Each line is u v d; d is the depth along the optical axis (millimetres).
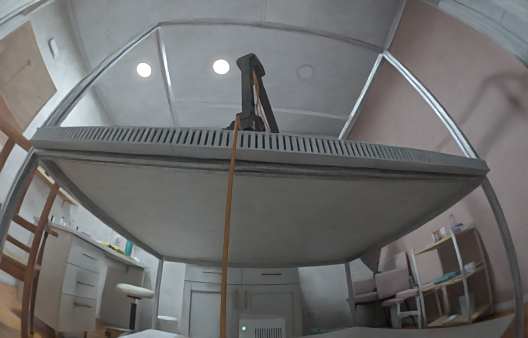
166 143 323
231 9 1727
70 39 1484
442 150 1304
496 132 759
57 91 1518
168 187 482
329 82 2467
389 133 2080
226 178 450
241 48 2102
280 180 459
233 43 2048
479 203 892
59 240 781
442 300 999
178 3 1606
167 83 1266
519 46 345
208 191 497
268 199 534
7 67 1370
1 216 184
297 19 1824
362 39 1952
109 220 696
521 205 526
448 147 1235
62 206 1713
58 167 409
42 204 1373
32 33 869
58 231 811
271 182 466
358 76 2366
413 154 394
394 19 1672
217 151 339
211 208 579
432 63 1313
